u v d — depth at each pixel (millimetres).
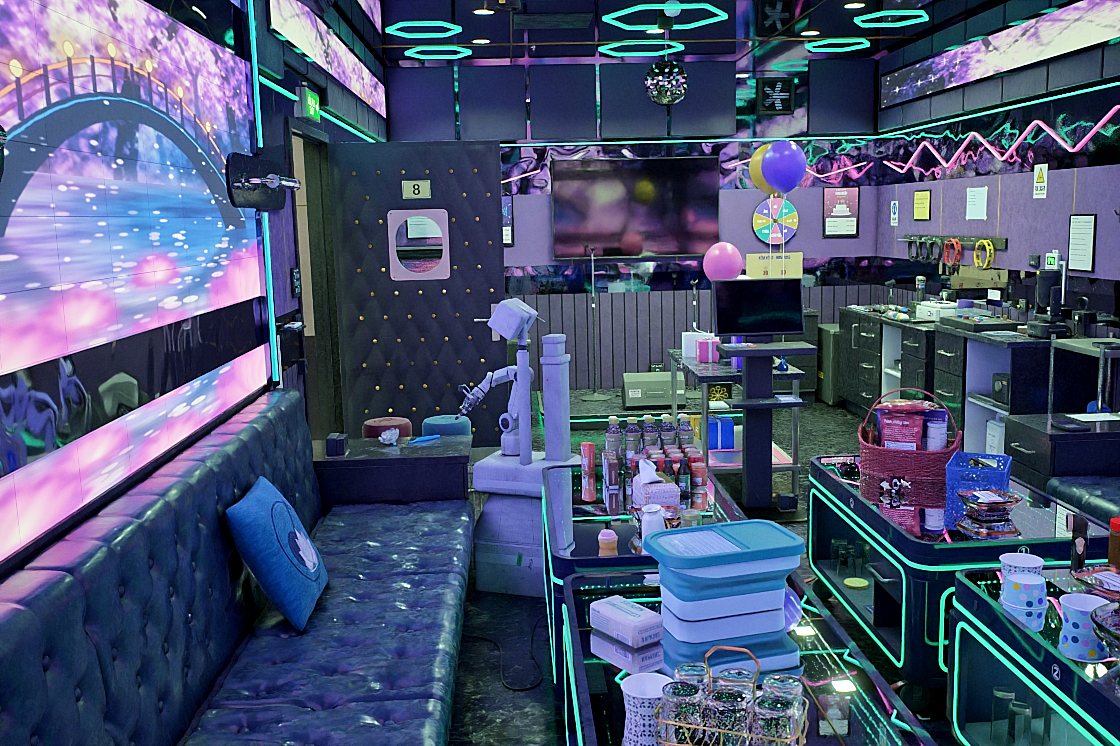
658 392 8121
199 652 2754
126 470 2785
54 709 1943
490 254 6079
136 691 2324
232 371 3860
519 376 4386
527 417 4410
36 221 2305
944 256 7514
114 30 2803
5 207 2165
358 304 6056
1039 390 5689
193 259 3432
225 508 3149
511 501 4538
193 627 2763
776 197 8934
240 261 4026
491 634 4108
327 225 6037
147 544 2492
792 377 5792
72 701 2018
